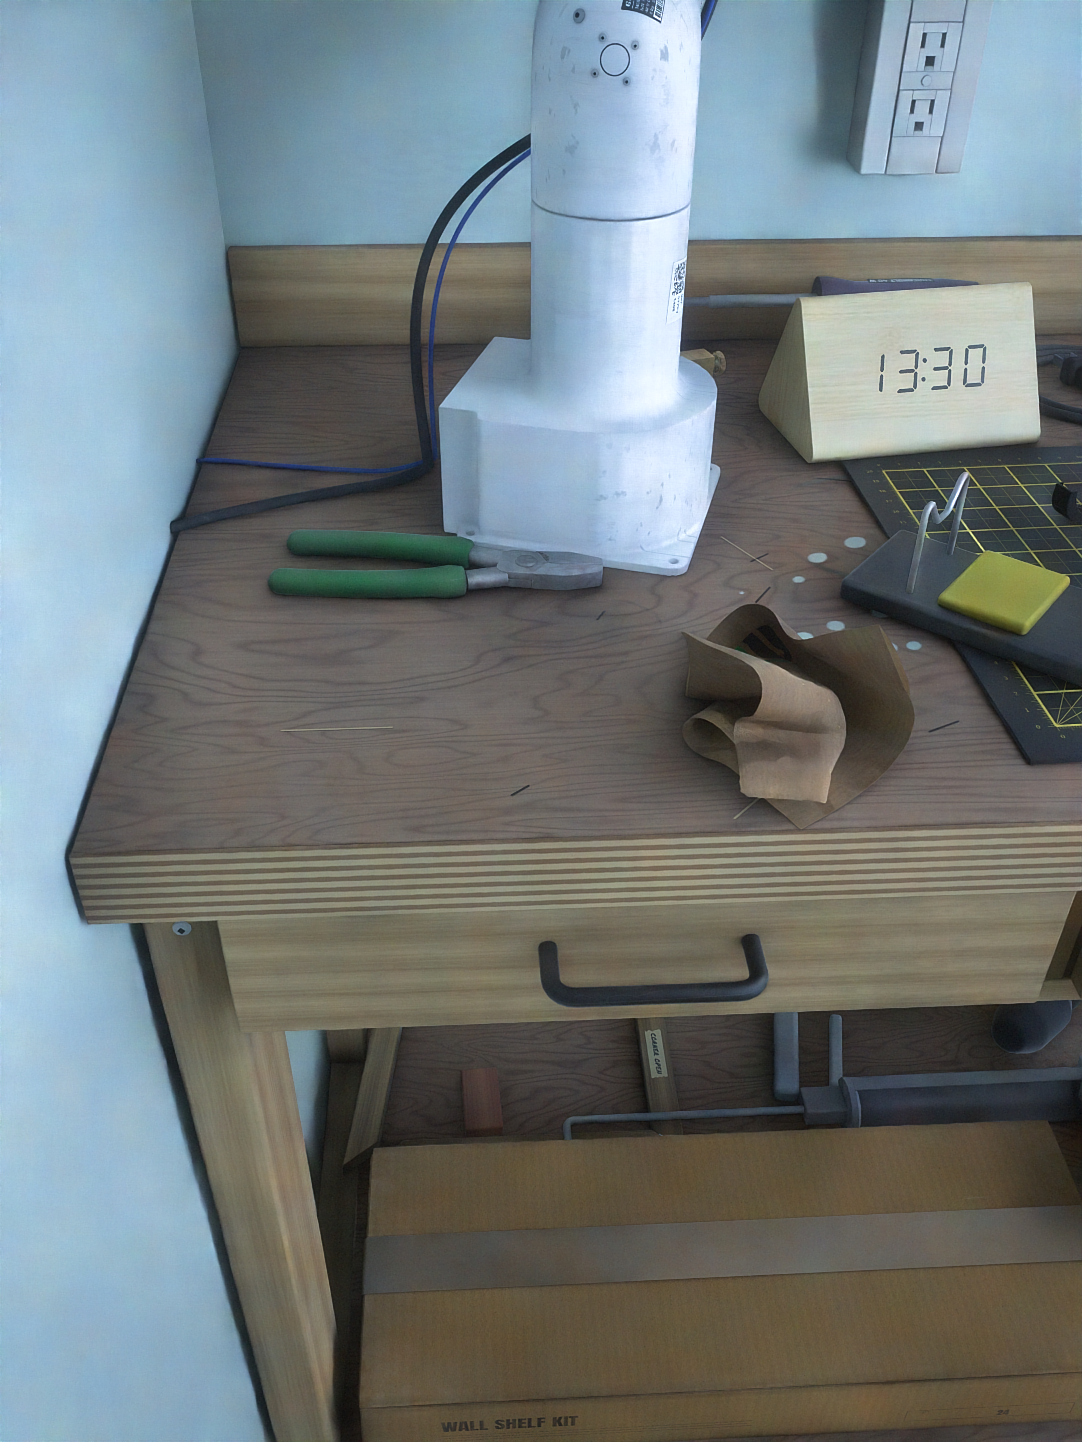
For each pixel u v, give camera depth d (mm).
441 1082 1278
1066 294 952
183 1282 708
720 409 864
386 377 905
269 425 842
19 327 492
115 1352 578
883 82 837
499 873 539
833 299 778
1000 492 764
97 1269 555
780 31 851
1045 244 929
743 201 916
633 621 659
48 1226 496
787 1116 1248
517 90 865
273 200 899
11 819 469
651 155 601
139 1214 624
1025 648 616
